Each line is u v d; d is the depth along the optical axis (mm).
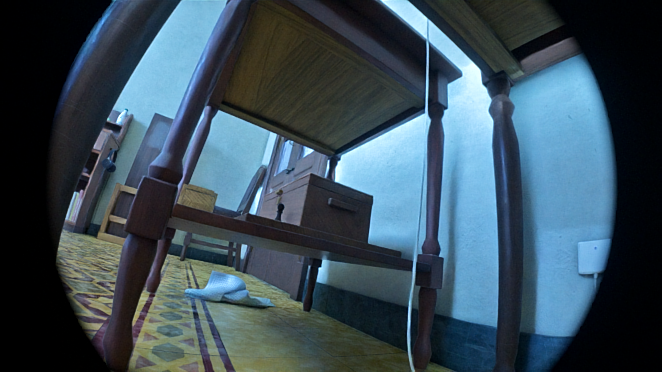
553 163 417
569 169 389
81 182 1770
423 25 898
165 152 281
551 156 423
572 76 410
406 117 701
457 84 677
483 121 574
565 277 349
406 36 560
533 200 432
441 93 613
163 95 2265
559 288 351
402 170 770
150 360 272
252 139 2680
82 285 465
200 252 2209
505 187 418
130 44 145
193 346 358
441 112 602
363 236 541
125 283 234
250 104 793
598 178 341
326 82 641
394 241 709
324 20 462
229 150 2529
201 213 286
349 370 390
